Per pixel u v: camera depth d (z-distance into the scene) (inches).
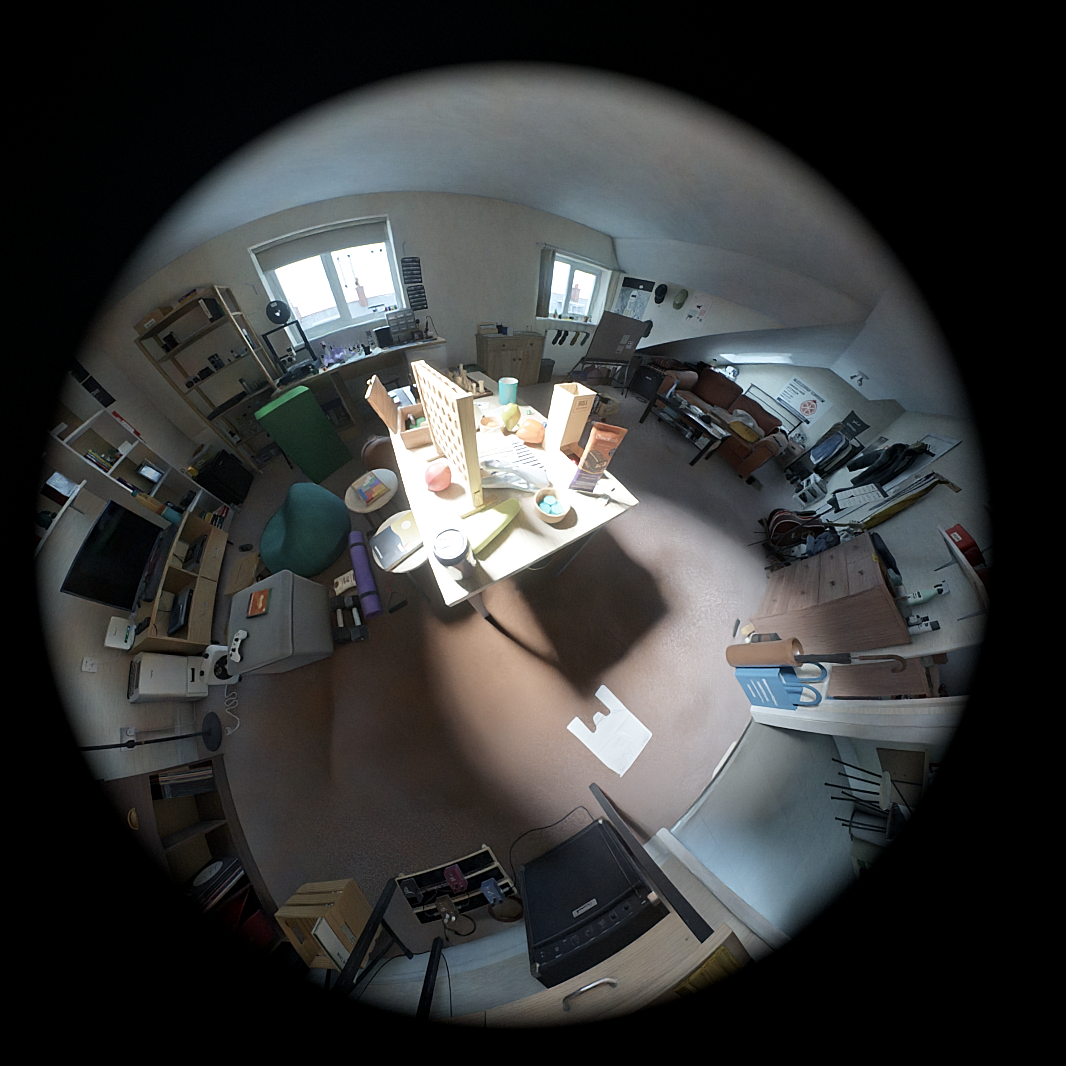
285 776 19.19
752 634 38.94
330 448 55.22
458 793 24.11
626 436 80.98
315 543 35.74
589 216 34.47
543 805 23.52
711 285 39.25
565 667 36.67
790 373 68.21
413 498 18.66
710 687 33.34
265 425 34.28
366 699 30.81
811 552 34.35
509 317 74.96
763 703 26.80
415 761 26.34
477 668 35.93
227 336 24.59
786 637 31.14
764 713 25.53
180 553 29.12
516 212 34.66
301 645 26.48
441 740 28.84
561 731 30.67
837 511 45.04
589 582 45.93
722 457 85.74
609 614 42.32
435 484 17.40
